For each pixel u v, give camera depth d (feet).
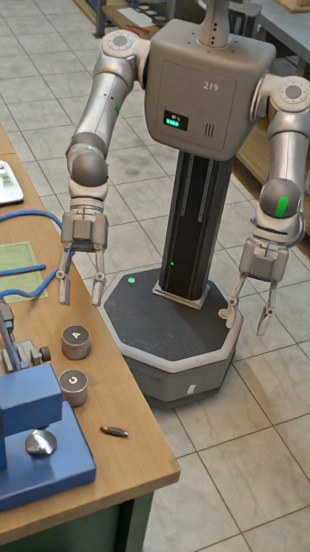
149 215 10.171
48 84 12.959
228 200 10.701
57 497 3.381
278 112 5.064
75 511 3.386
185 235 6.992
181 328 7.285
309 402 7.808
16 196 5.129
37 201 5.210
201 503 6.693
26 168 10.744
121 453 3.613
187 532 6.449
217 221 6.838
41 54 13.911
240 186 11.041
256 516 6.654
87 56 14.083
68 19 15.438
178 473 3.589
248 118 5.309
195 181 6.533
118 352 4.146
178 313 7.453
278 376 8.053
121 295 7.567
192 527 6.492
